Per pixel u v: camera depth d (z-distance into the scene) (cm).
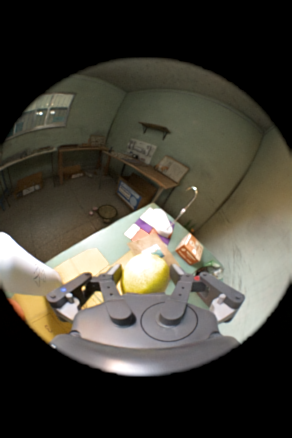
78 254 19.1
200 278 6.5
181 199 143.6
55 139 76.2
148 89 56.3
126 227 33.1
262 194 27.1
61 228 81.1
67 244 74.1
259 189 31.7
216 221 96.0
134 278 9.3
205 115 54.8
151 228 37.9
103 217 103.1
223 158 77.2
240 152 54.5
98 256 21.4
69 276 13.8
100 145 167.6
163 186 85.9
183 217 153.3
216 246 63.6
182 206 147.1
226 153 70.5
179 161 119.3
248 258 23.2
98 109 87.4
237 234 44.7
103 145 174.2
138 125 121.8
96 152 190.4
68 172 151.3
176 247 35.7
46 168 102.7
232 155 65.7
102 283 5.3
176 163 117.4
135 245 29.1
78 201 121.5
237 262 29.8
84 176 177.2
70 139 106.3
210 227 102.8
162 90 49.8
